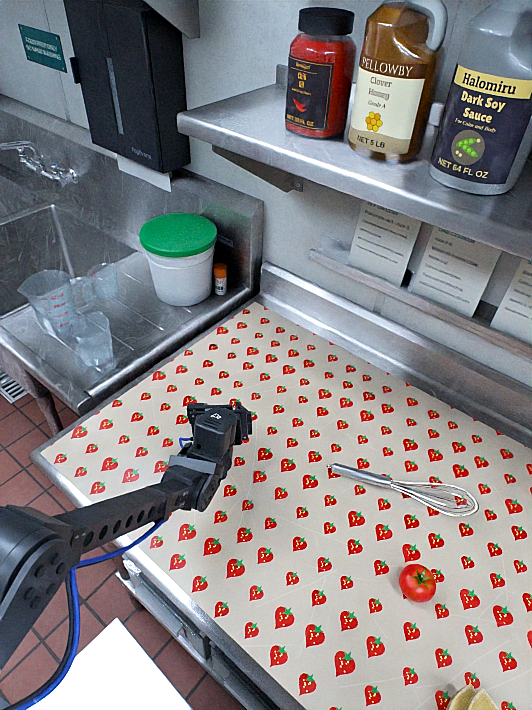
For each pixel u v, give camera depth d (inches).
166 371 45.57
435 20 24.52
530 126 23.86
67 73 58.82
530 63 21.96
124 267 58.09
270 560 32.92
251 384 44.77
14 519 15.70
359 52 35.53
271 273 52.29
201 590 31.34
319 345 49.05
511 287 36.64
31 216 67.06
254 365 46.60
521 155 24.97
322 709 26.96
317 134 30.95
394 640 29.63
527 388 40.30
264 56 40.64
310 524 34.93
